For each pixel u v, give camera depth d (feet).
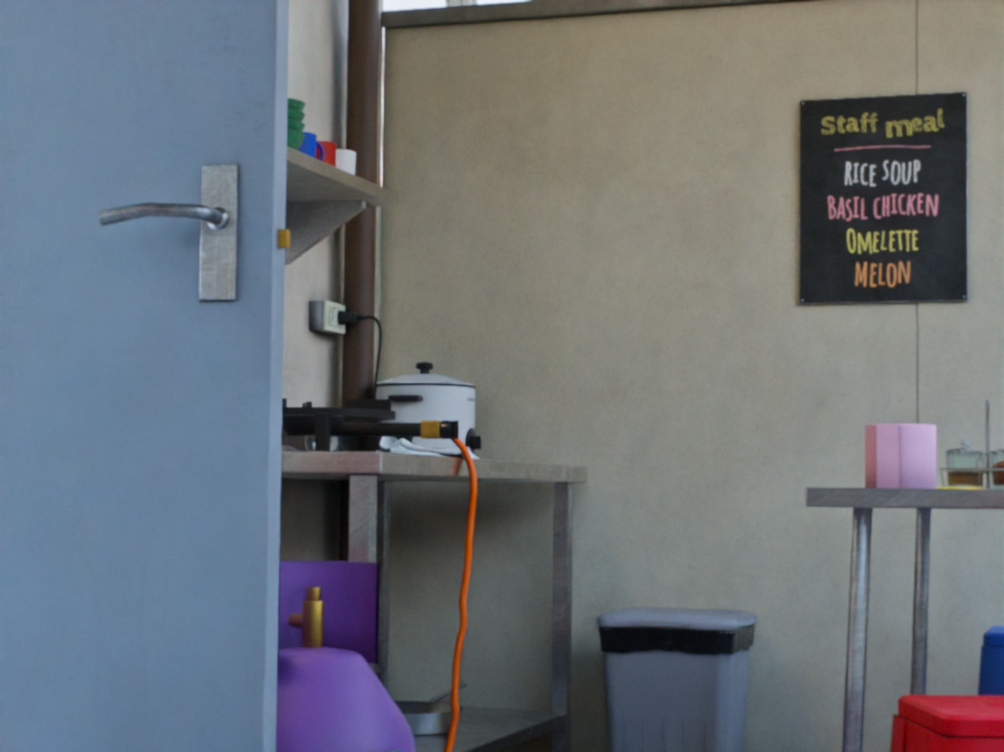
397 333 16.730
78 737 7.044
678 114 16.094
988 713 8.274
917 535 12.924
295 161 13.029
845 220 15.581
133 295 7.104
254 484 6.957
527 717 15.299
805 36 15.813
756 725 15.589
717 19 16.044
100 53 7.193
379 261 16.813
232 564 6.957
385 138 16.876
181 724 6.961
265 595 6.923
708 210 15.967
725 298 15.879
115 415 7.091
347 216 14.617
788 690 15.529
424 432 12.586
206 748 6.935
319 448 12.347
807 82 15.784
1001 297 15.215
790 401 15.666
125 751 7.002
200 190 7.072
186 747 6.952
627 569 15.988
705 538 15.807
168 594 7.003
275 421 7.016
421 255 16.708
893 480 9.959
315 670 9.171
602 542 16.066
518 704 16.199
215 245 7.029
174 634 6.988
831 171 15.639
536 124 16.465
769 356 15.740
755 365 15.770
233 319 7.014
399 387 15.263
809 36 15.803
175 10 7.138
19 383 7.182
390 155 16.852
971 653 15.119
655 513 15.946
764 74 15.896
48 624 7.097
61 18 7.236
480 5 16.614
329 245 15.765
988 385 15.204
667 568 15.887
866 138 15.570
